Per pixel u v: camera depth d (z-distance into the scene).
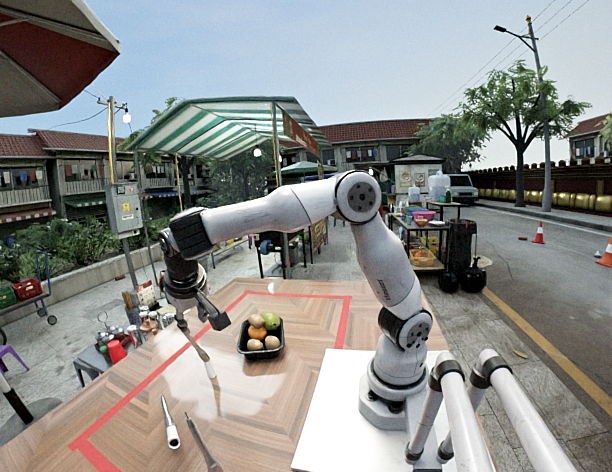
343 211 0.255
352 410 0.381
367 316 0.753
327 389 0.446
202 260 3.694
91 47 0.840
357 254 0.303
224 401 0.433
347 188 0.248
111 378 0.461
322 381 0.472
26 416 0.643
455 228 2.295
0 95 0.798
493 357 0.139
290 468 0.279
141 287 1.285
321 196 0.249
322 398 0.422
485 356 0.149
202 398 0.437
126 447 0.282
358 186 0.247
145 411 0.378
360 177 0.249
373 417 0.333
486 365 0.138
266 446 0.323
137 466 0.250
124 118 2.132
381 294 0.302
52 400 0.844
